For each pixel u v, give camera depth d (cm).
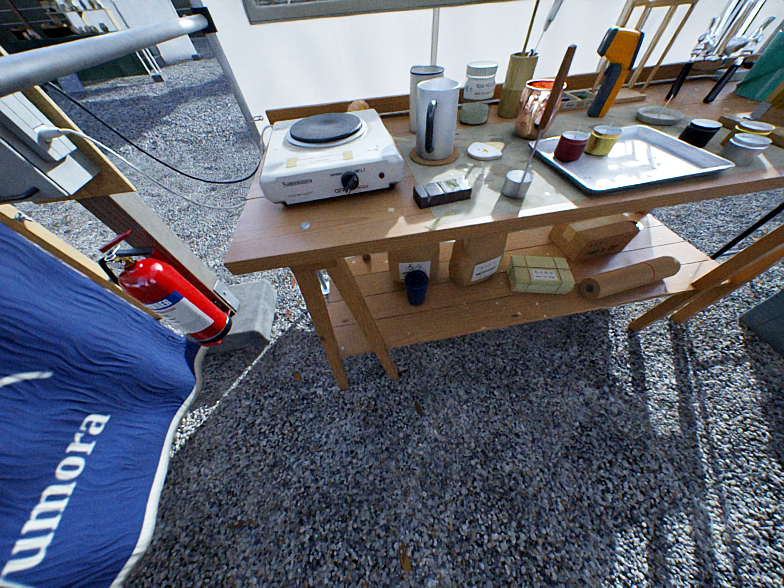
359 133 49.1
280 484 85.3
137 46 36.2
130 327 27.1
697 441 87.1
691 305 107.0
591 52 79.7
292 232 41.9
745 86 69.8
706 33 64.3
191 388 33.5
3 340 17.8
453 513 78.5
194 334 95.2
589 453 86.1
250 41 63.6
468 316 88.3
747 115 58.0
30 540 18.0
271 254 38.7
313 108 69.9
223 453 92.0
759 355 104.9
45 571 18.0
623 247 103.1
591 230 97.0
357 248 40.4
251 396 104.8
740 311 117.7
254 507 82.0
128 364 25.6
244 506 82.1
